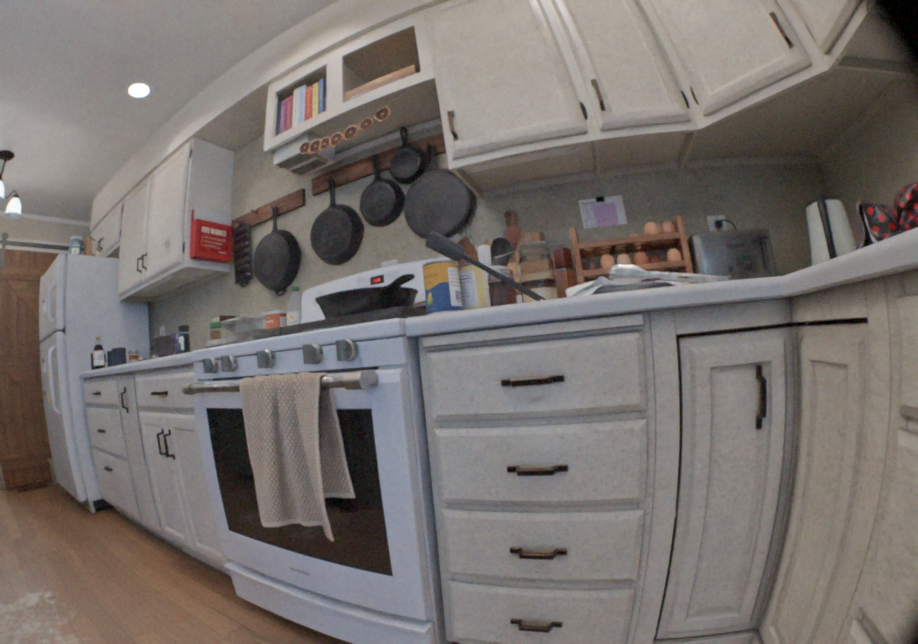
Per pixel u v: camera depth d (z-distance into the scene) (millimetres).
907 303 185
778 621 413
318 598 937
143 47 1194
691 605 584
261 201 1886
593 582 678
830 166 727
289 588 985
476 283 869
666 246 1048
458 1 1037
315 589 928
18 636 588
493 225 1371
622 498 647
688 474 609
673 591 607
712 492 584
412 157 1440
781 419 516
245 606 1118
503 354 745
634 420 645
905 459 181
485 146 1041
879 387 249
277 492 826
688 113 776
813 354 431
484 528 769
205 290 2111
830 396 377
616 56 845
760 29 478
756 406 543
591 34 866
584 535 678
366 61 1356
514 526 741
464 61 1054
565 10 883
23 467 2083
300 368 932
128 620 892
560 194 1258
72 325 1832
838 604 250
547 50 929
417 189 1444
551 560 706
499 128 1023
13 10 584
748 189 947
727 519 561
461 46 1054
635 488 636
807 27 367
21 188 1839
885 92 347
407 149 1444
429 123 1440
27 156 1546
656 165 1091
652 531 628
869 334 269
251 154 1933
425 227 1443
